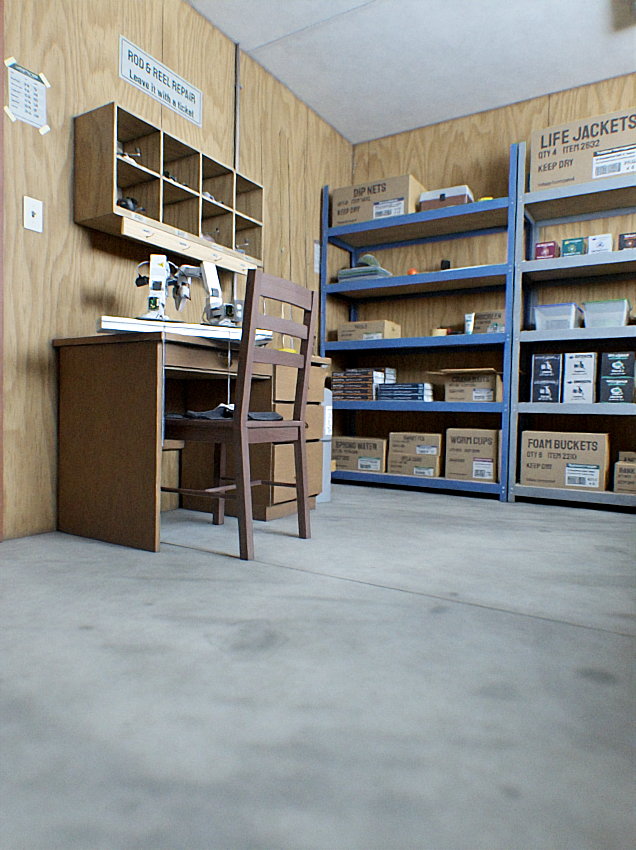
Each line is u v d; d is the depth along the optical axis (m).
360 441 3.706
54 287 2.181
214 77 2.889
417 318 3.899
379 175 4.032
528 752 0.836
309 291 2.122
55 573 1.670
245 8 2.749
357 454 3.719
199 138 2.813
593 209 3.263
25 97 2.059
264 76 3.235
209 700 0.966
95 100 2.306
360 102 3.569
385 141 4.003
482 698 0.991
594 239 2.970
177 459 2.761
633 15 2.686
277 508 2.555
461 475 3.339
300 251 3.606
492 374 3.278
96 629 1.261
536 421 3.500
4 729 0.868
